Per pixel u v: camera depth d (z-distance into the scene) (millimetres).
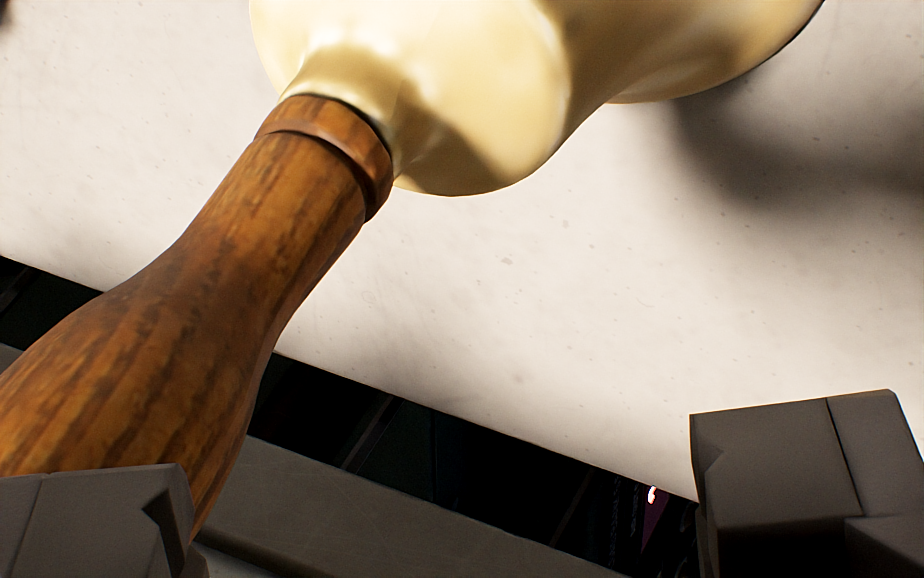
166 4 323
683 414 334
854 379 310
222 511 348
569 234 317
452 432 739
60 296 768
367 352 363
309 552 342
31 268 460
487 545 342
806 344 309
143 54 334
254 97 329
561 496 767
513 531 799
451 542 343
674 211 302
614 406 341
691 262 308
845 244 291
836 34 266
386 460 743
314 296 359
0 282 781
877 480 123
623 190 304
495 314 339
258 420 440
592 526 776
